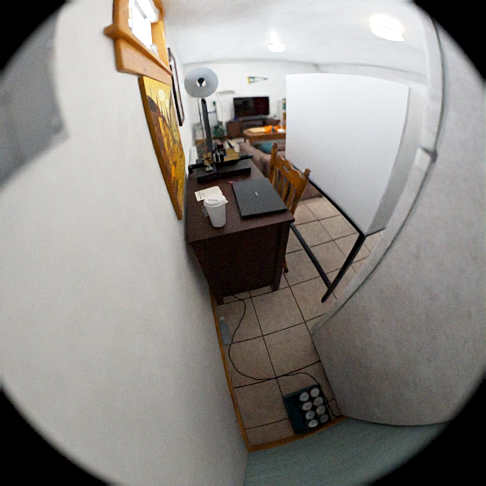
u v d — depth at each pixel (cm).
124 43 19.4
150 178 48.3
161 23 56.4
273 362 94.8
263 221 82.5
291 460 26.3
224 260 95.3
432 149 18.3
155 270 39.5
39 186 9.4
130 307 23.9
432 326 20.5
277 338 106.9
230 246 88.9
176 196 74.5
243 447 42.2
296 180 91.7
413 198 27.4
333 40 121.5
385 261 39.5
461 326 11.2
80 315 12.5
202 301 90.1
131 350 19.3
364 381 44.0
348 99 51.5
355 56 162.1
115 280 22.0
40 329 6.4
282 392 78.6
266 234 89.1
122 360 16.2
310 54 226.6
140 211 37.6
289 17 81.5
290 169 97.0
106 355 13.8
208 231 80.6
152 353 24.7
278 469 21.0
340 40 113.9
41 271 8.8
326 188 89.5
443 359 12.9
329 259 149.7
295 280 138.9
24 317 5.1
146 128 47.5
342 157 69.7
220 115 404.1
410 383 20.7
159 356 26.6
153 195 49.2
